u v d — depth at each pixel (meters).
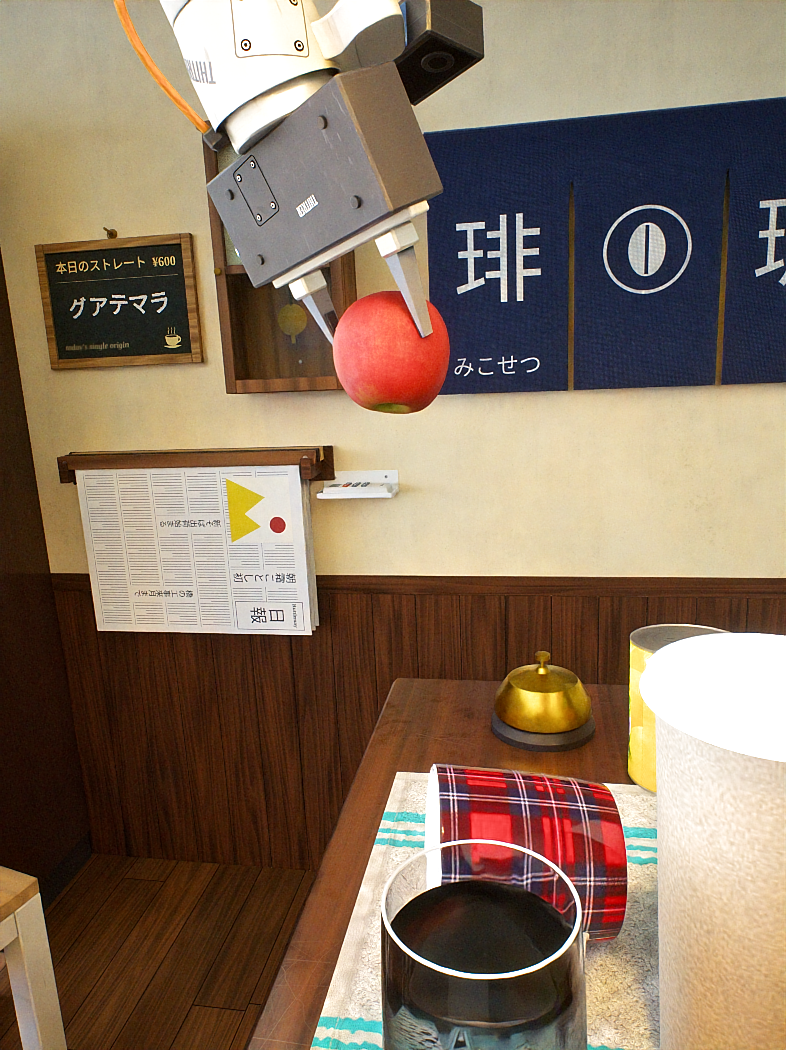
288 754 2.015
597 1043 0.353
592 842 0.381
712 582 1.717
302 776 2.025
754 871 0.254
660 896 0.298
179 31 0.396
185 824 2.125
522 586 1.796
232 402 1.821
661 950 0.303
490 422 1.725
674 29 1.488
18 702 1.887
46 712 1.995
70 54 1.701
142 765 2.104
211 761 2.062
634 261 1.549
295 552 1.787
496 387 1.654
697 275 1.533
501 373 1.645
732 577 1.710
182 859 2.154
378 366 0.432
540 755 0.604
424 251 1.665
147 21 1.657
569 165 1.529
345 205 0.398
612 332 1.586
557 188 1.542
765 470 1.645
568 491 1.730
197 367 1.817
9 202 1.805
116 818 2.162
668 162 1.498
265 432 1.824
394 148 0.381
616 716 0.659
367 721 1.951
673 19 1.485
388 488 1.745
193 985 1.732
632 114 1.478
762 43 1.468
